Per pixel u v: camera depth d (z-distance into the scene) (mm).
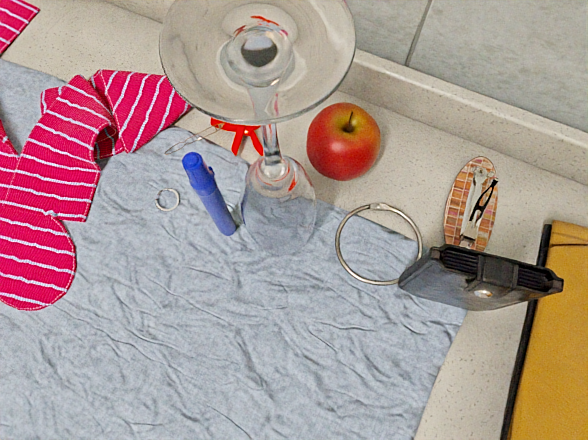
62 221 385
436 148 400
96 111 387
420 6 336
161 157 401
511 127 360
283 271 367
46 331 356
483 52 349
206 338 352
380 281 359
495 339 348
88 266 372
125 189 393
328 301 359
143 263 372
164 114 400
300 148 403
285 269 368
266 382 341
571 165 369
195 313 358
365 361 344
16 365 349
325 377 341
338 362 344
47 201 385
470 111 364
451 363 343
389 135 405
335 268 367
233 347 349
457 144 400
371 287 361
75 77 410
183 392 340
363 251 370
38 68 436
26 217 383
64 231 378
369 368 342
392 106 404
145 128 395
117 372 345
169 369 345
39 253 373
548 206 380
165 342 352
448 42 355
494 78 367
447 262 260
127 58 437
